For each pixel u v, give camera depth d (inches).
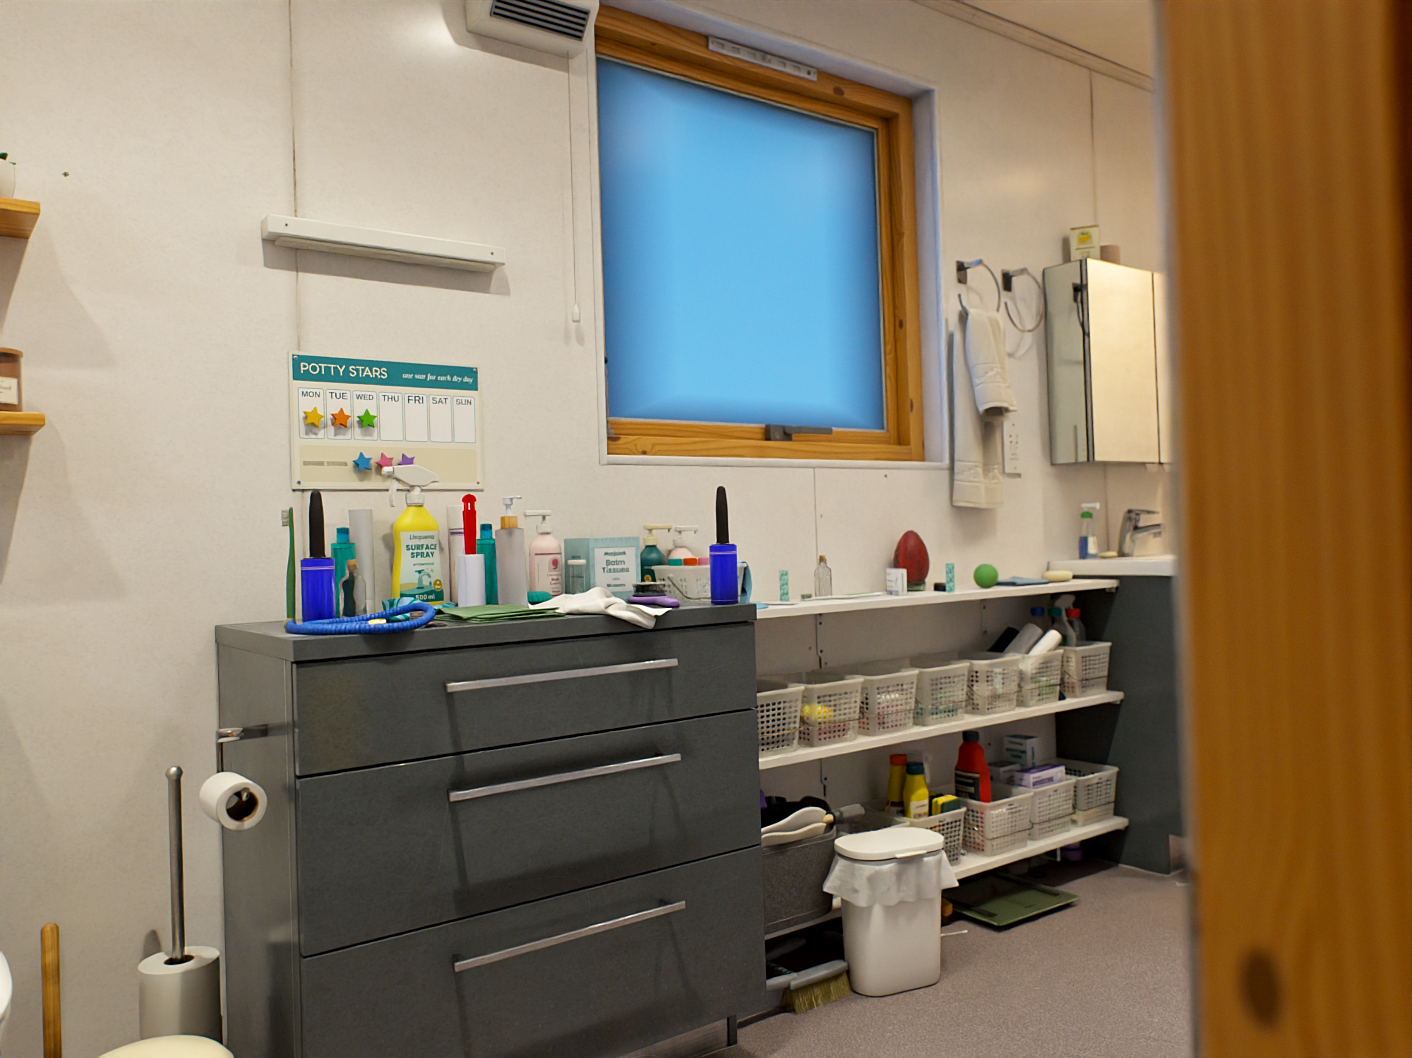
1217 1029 17.02
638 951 69.74
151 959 65.19
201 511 71.23
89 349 67.70
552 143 87.55
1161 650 113.08
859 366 114.93
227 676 69.41
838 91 111.00
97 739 67.30
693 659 73.00
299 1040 58.22
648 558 89.08
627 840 69.51
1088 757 120.21
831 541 104.22
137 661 68.75
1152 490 136.86
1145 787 114.79
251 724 64.95
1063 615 118.42
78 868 66.49
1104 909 104.04
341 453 76.59
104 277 68.31
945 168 115.58
